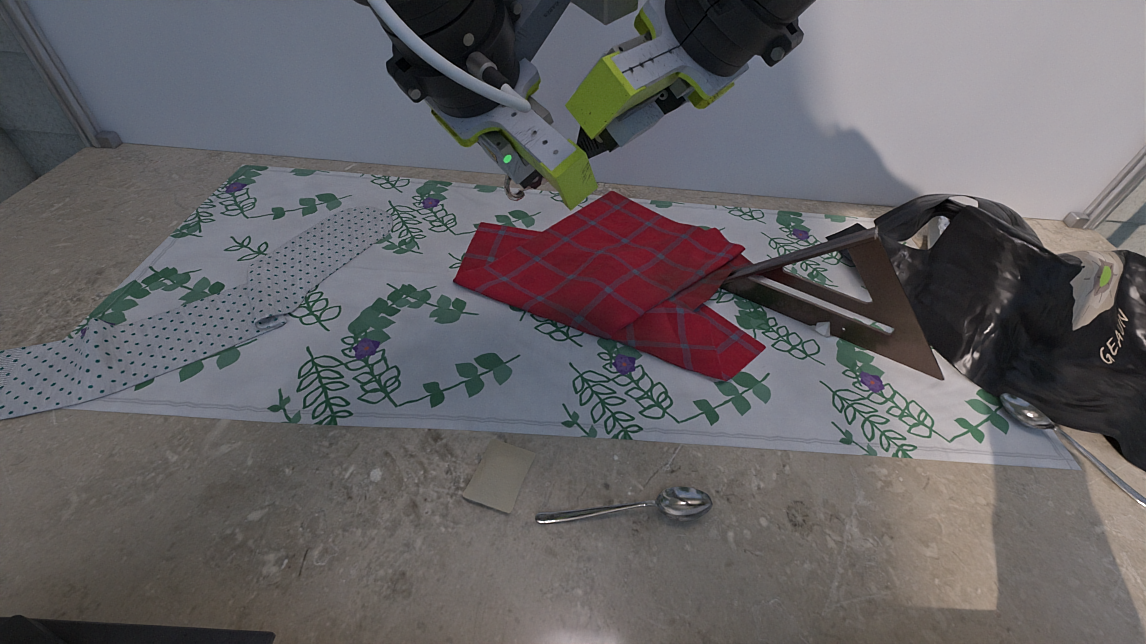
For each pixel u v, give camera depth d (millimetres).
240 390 450
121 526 363
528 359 499
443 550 368
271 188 675
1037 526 415
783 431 462
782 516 405
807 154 708
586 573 364
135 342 476
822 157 710
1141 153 686
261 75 656
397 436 430
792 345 540
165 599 334
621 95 229
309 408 442
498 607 345
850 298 518
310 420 434
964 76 629
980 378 516
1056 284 503
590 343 521
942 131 678
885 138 688
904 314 498
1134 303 574
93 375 439
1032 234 609
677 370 504
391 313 530
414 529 377
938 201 646
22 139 778
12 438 404
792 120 675
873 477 436
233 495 385
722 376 487
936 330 546
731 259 627
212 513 374
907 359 524
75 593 332
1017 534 409
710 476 425
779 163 719
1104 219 743
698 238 652
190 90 672
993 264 522
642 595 357
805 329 559
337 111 686
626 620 345
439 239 624
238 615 330
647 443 443
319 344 493
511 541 376
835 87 643
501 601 347
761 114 670
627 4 277
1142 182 766
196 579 343
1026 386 518
